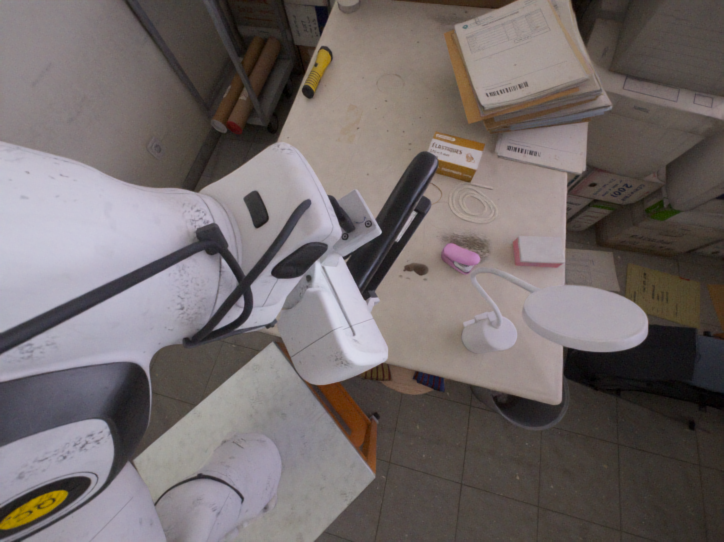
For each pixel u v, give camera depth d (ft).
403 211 0.941
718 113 2.493
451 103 2.543
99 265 0.309
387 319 1.957
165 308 0.390
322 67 2.647
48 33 2.939
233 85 4.829
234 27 5.453
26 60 2.825
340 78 2.722
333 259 0.697
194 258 0.402
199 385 4.162
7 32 2.665
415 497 3.576
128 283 0.277
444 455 3.704
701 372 2.414
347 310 0.740
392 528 3.488
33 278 0.269
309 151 2.461
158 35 3.903
